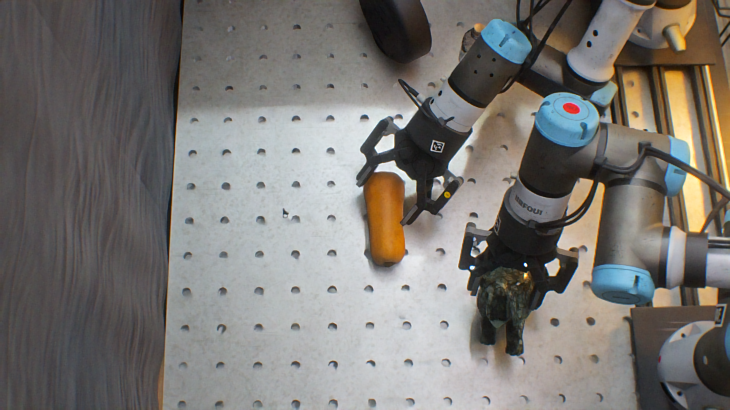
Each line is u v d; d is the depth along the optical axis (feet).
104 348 3.020
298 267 4.057
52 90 2.505
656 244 2.767
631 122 4.303
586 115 2.900
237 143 4.269
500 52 3.470
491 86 3.558
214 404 3.846
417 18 4.002
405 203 4.162
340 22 4.496
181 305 3.997
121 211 3.229
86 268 2.778
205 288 4.024
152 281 3.755
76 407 2.630
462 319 3.973
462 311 3.985
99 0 2.982
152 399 3.727
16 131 2.209
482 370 3.894
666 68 4.405
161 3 3.991
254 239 4.104
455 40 4.459
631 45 4.351
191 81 4.384
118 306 3.155
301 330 3.958
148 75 3.766
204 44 4.455
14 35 2.208
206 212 4.149
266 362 3.909
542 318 3.973
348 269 4.054
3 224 2.101
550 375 3.885
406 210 4.150
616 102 4.266
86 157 2.809
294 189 4.187
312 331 3.956
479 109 3.633
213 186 4.194
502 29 3.471
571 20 4.499
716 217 4.105
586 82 3.622
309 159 4.239
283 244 4.095
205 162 4.236
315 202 4.165
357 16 4.508
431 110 3.691
